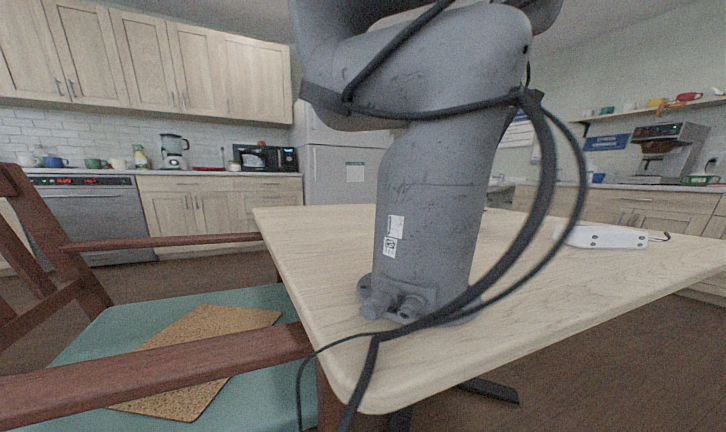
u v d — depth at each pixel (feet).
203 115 6.455
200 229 6.409
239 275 5.648
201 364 0.765
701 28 5.490
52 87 5.273
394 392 0.495
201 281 5.304
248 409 1.199
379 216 0.749
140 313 1.991
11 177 1.683
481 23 0.493
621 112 6.276
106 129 6.524
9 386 0.669
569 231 0.321
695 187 4.547
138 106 5.882
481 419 2.394
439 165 0.596
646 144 5.196
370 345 0.570
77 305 4.281
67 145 6.330
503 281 1.009
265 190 6.746
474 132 0.571
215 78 6.291
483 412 2.466
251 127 7.826
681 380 2.903
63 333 3.543
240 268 6.062
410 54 0.553
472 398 2.619
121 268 5.933
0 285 4.963
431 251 0.670
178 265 6.186
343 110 0.697
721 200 4.366
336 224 2.098
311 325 0.703
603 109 6.714
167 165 6.596
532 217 0.368
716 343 3.576
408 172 0.628
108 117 6.469
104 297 2.145
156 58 5.767
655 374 2.986
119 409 1.171
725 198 4.328
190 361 0.775
